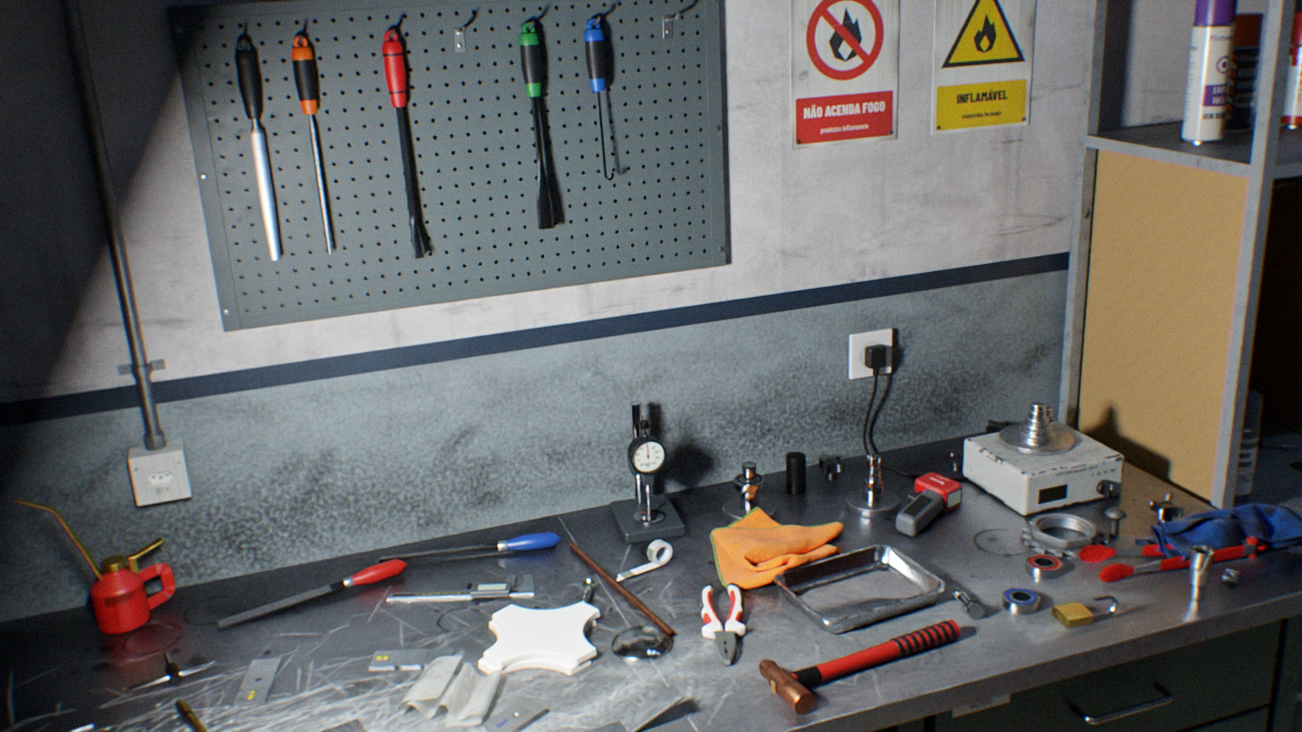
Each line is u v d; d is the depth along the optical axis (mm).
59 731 1511
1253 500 2069
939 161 2104
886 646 1572
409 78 1739
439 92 1759
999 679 1547
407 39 1722
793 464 2057
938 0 2010
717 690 1535
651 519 1955
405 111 1750
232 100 1681
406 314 1858
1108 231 2161
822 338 2128
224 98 1662
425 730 1480
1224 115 1998
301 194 1734
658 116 1885
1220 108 1986
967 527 1933
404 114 1751
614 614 1723
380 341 1856
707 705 1505
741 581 1775
